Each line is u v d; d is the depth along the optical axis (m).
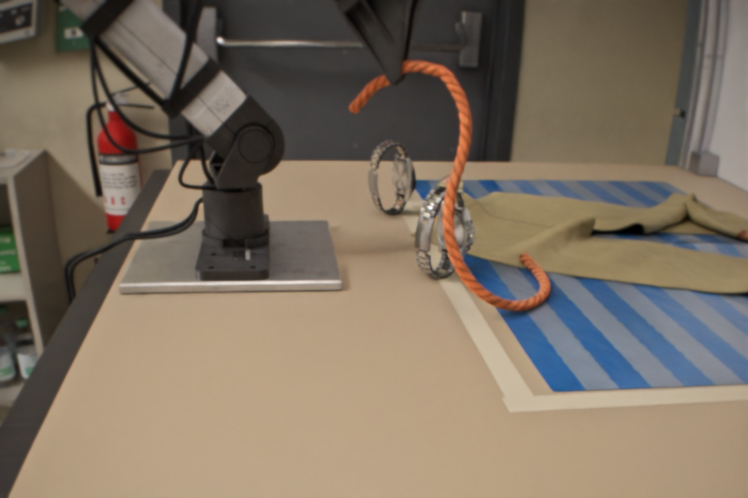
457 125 2.299
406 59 0.691
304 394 0.542
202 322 0.647
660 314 0.702
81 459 0.459
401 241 0.873
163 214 0.932
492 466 0.470
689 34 1.440
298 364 0.584
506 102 2.166
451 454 0.480
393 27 0.669
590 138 2.271
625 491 0.452
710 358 0.621
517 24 2.058
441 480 0.455
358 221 0.938
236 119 0.701
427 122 2.279
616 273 0.793
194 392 0.539
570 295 0.737
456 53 2.190
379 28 0.672
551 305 0.712
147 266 0.735
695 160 1.272
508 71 2.122
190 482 0.443
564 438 0.503
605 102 2.222
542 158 2.278
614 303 0.722
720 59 1.207
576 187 1.141
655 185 1.179
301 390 0.547
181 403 0.524
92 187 2.097
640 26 2.118
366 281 0.752
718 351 0.634
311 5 2.057
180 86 0.665
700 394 0.565
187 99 0.681
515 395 0.553
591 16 2.084
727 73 1.204
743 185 1.197
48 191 2.055
